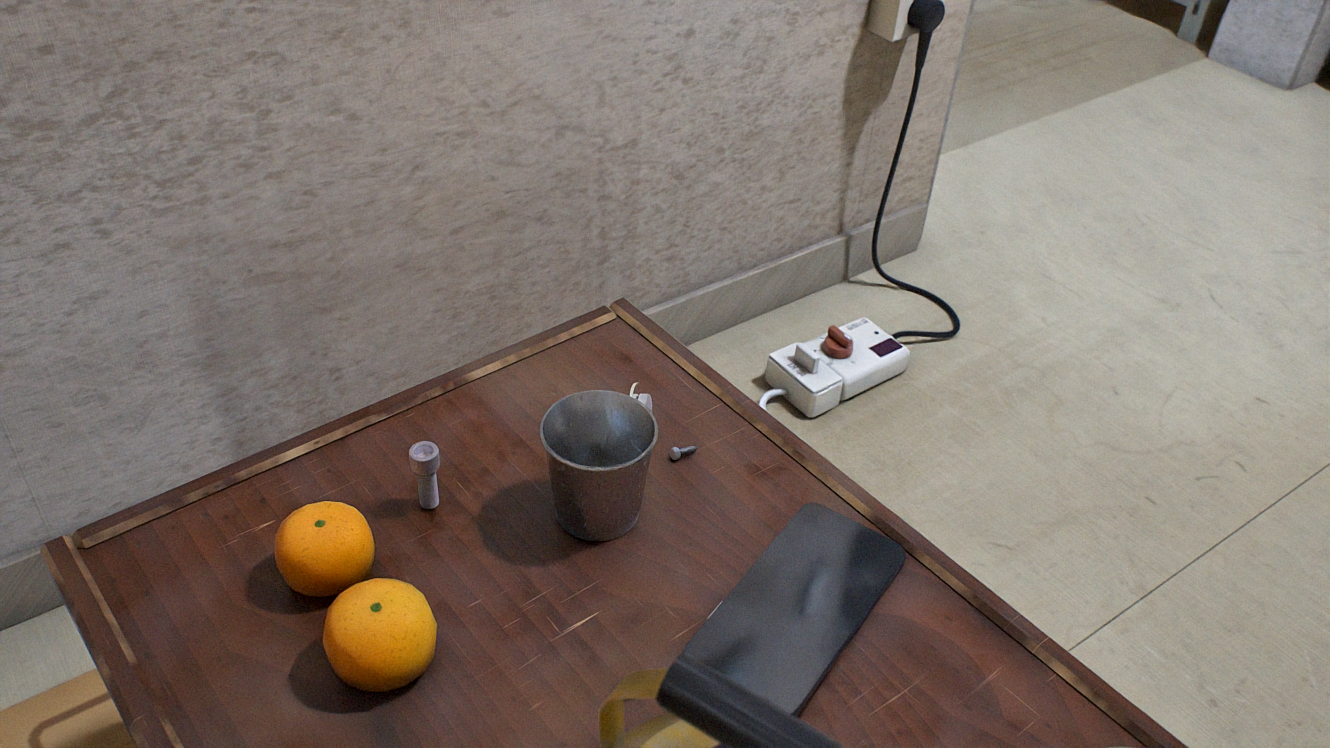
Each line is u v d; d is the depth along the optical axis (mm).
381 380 1092
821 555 697
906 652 655
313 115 900
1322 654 1027
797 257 1359
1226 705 980
